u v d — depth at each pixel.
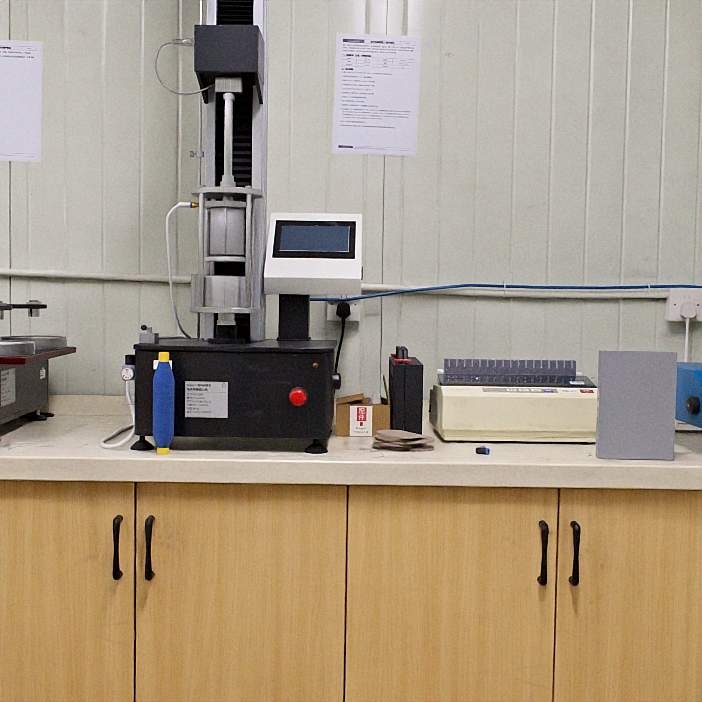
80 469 1.908
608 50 2.547
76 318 2.570
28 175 2.549
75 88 2.537
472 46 2.543
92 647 1.955
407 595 1.956
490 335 2.585
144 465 1.909
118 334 2.574
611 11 2.542
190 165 2.552
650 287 2.554
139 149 2.548
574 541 1.924
